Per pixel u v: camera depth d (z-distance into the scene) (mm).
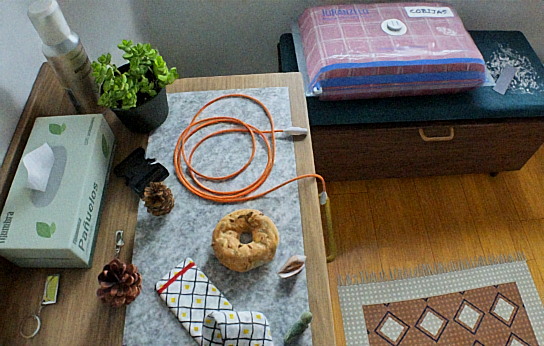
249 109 673
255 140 637
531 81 1186
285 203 574
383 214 1442
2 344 463
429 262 1335
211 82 714
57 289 500
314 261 527
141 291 502
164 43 1444
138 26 1229
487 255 1342
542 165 1550
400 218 1432
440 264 1328
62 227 478
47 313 486
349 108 1124
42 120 578
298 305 492
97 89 637
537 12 1388
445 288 1279
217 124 656
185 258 528
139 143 640
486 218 1422
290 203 573
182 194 583
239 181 595
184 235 547
